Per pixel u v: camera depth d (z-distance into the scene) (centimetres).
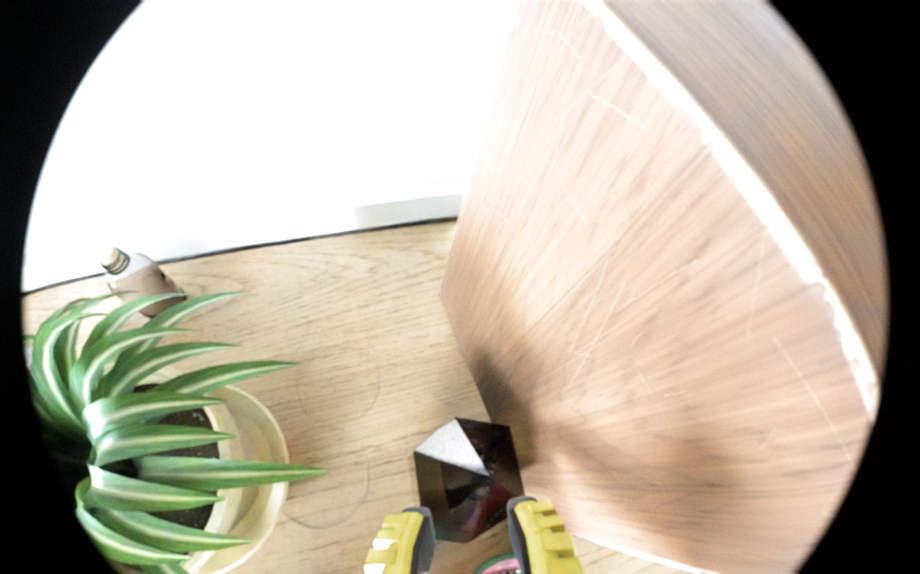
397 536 14.7
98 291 32.2
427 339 35.5
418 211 39.0
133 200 28.7
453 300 32.5
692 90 8.8
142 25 17.3
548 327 18.5
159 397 13.9
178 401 14.6
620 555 30.2
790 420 8.2
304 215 34.8
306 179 33.0
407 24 22.9
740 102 9.1
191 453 20.5
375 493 29.6
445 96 29.0
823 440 7.5
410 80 26.8
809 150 8.9
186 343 16.9
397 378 33.6
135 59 19.0
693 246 9.8
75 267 30.8
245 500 22.6
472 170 21.3
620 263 12.6
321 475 29.5
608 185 12.0
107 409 12.4
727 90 9.2
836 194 8.4
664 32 10.0
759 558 9.7
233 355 32.1
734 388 9.7
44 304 30.5
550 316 18.0
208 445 20.9
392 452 31.1
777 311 8.0
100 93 19.7
